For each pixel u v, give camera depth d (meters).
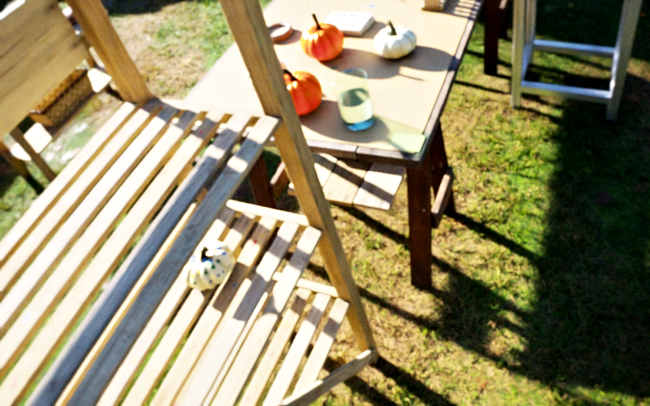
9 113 0.740
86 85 2.706
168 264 0.634
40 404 0.530
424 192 1.412
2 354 0.593
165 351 0.892
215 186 0.715
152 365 0.877
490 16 2.180
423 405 1.396
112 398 0.847
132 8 4.127
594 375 1.307
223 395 0.808
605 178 1.773
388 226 1.869
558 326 1.450
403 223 1.864
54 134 2.543
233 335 0.885
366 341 1.387
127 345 0.562
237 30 0.686
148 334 0.927
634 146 1.827
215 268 0.939
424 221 1.477
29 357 0.580
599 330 1.393
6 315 0.638
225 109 0.867
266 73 0.730
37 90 0.779
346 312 1.208
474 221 1.794
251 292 0.941
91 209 0.750
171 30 3.563
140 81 0.932
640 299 1.425
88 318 0.603
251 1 0.662
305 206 0.968
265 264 0.979
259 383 1.124
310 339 1.176
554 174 1.846
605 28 2.399
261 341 0.864
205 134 0.809
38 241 0.729
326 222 1.003
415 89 1.212
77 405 0.520
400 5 1.521
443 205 1.521
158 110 0.915
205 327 0.910
